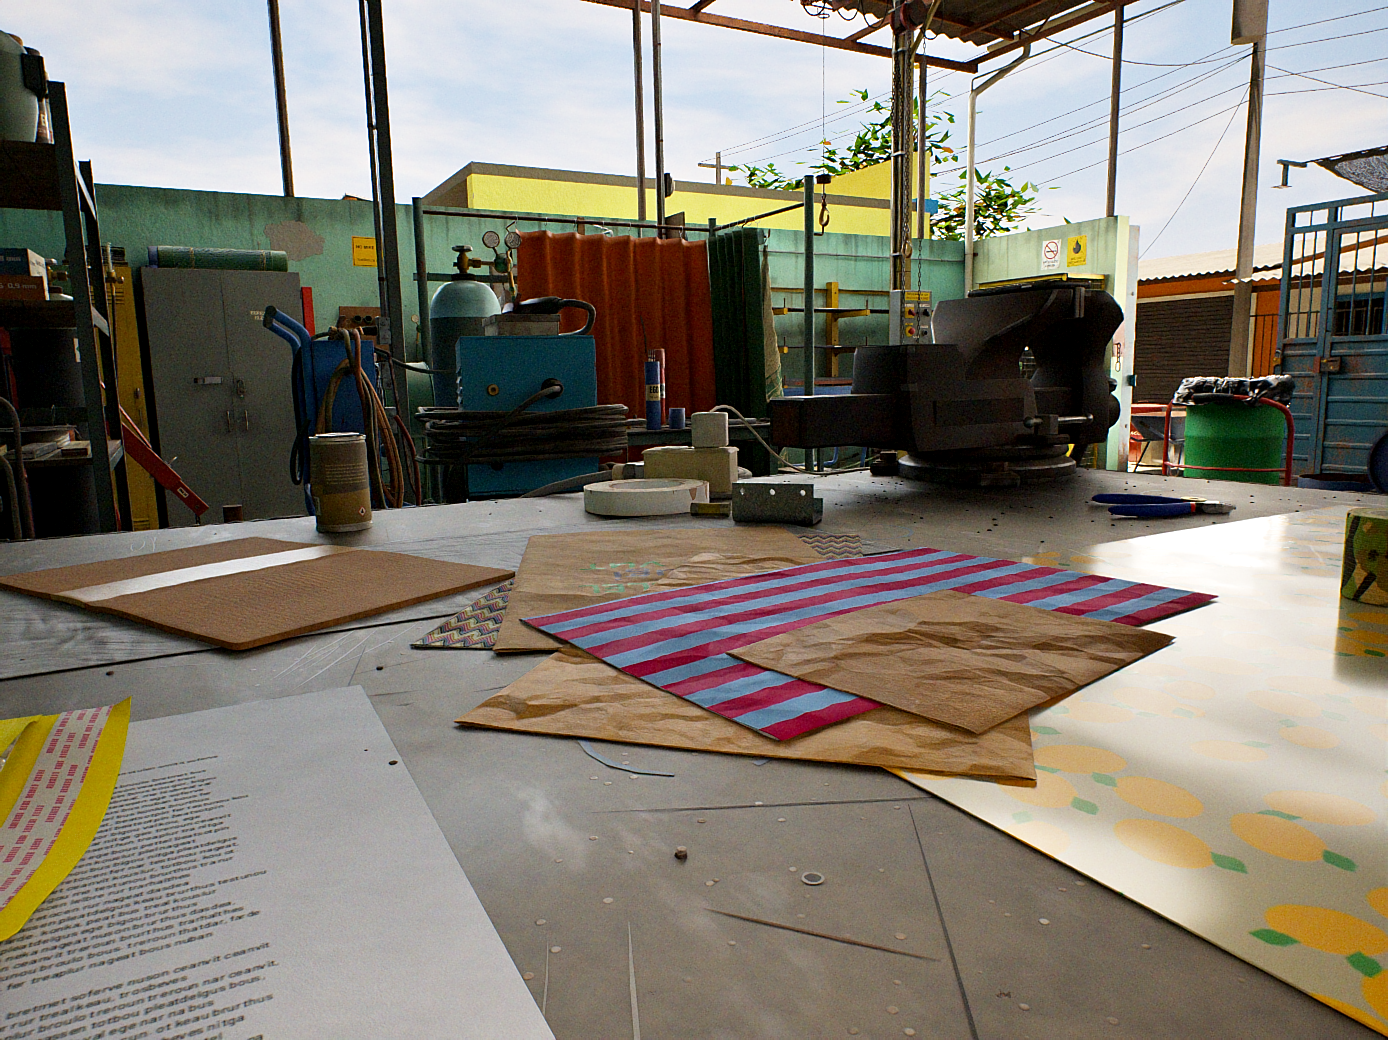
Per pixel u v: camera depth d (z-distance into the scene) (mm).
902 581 606
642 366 5222
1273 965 217
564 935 236
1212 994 209
